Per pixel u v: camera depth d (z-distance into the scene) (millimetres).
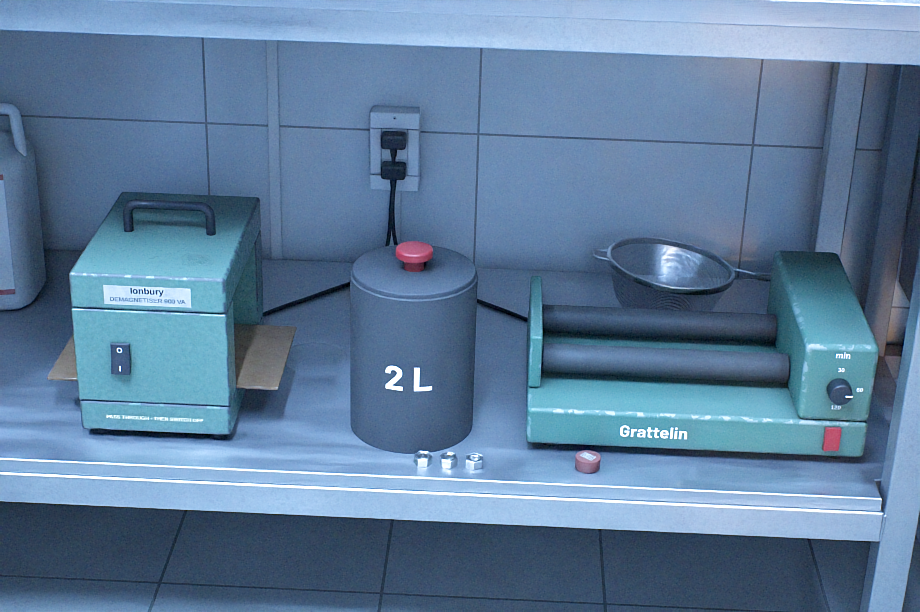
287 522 2277
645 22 1588
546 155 2326
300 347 2120
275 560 2191
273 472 1835
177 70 2293
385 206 2371
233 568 2171
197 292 1803
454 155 2332
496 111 2300
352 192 2363
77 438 1888
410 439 1869
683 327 2006
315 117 2315
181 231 1917
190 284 1799
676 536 2273
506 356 2114
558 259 2396
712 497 1826
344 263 2374
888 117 2241
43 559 2178
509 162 2333
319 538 2243
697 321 2005
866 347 1814
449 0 1566
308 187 2363
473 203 2363
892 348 2393
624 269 2160
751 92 2273
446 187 2354
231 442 1890
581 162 2329
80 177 2370
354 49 2269
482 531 2271
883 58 1594
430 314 1802
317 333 2160
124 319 1822
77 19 1610
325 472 1835
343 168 2347
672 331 2008
